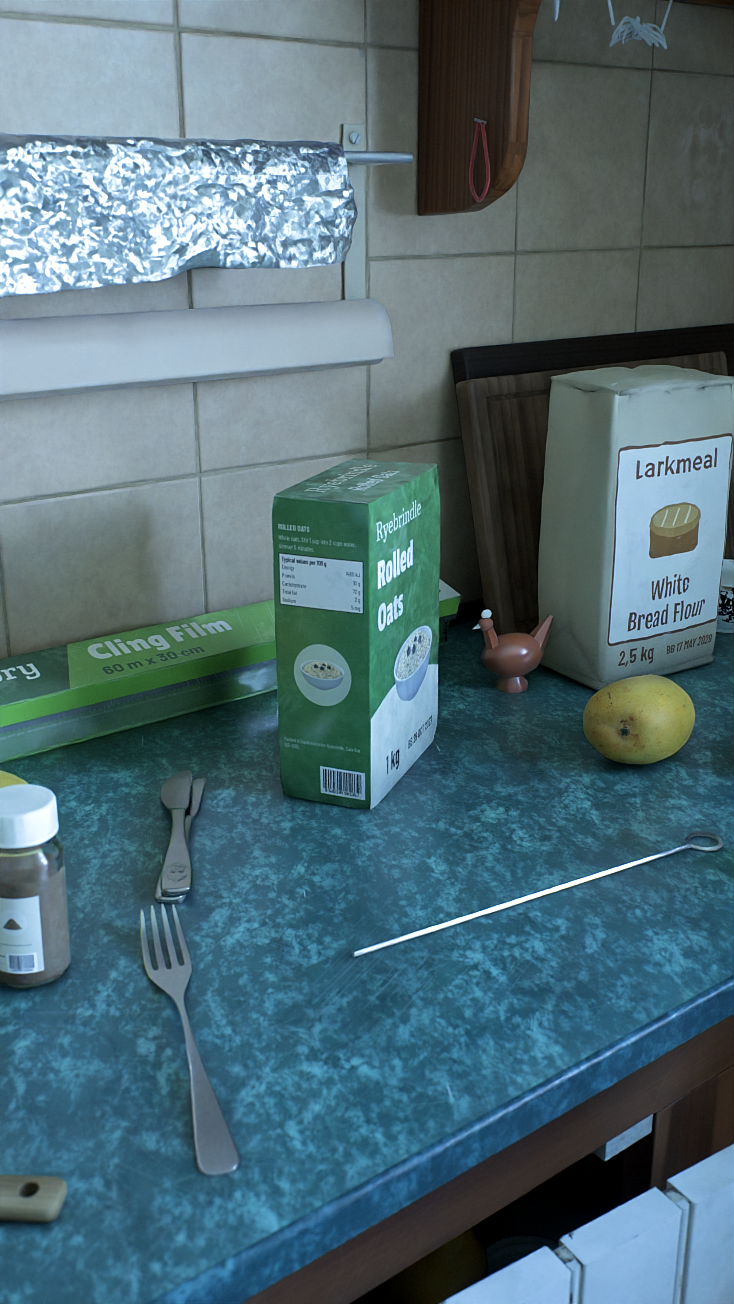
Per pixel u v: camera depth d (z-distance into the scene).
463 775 0.912
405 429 1.151
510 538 1.154
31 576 0.966
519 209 1.165
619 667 1.062
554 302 1.222
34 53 0.866
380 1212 0.539
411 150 1.075
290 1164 0.544
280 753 0.870
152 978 0.671
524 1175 0.665
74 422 0.954
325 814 0.855
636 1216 0.641
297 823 0.843
